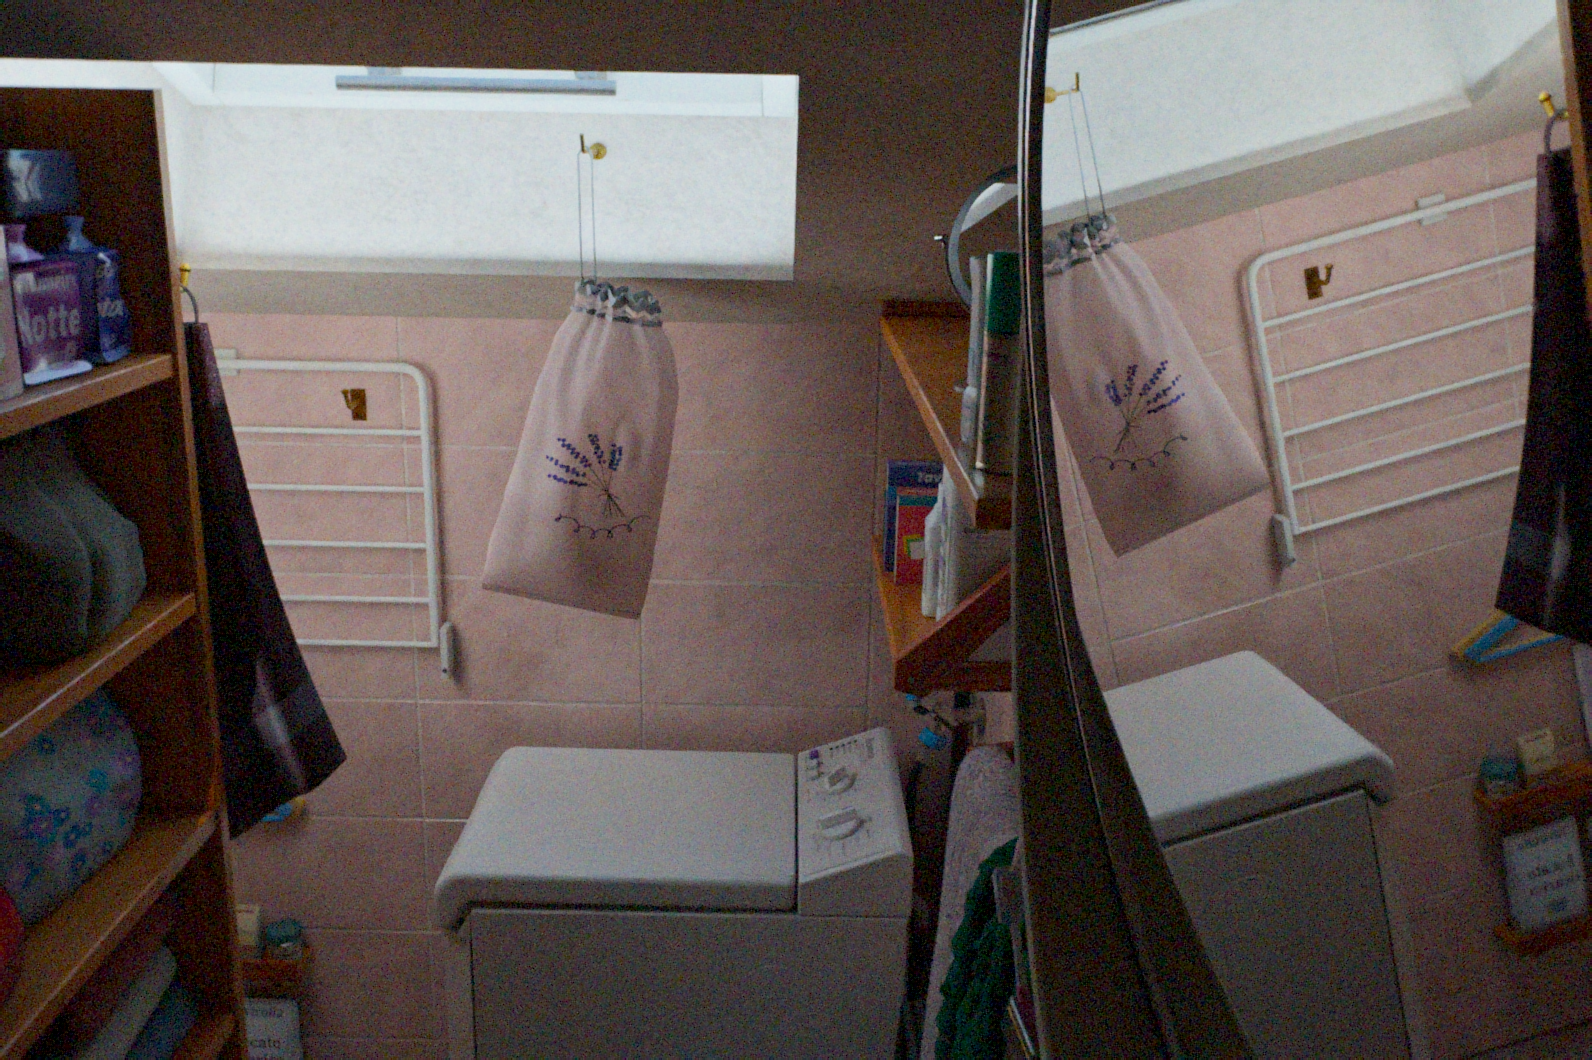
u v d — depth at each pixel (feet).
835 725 7.291
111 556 3.956
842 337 6.779
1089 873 2.340
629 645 7.182
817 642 7.176
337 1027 7.752
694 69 3.937
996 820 4.339
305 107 6.076
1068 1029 2.174
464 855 6.018
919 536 5.935
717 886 5.891
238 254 6.010
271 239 6.017
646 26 3.681
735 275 6.013
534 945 5.963
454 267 6.010
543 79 5.713
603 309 5.736
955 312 6.307
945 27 3.654
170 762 4.585
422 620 7.149
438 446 6.924
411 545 6.952
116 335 4.120
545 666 7.212
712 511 7.001
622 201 6.042
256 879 7.523
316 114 6.073
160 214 4.140
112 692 4.524
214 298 6.490
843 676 7.223
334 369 6.725
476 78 5.709
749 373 6.825
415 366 6.819
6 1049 3.403
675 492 6.976
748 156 6.065
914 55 3.822
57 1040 3.968
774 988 6.011
